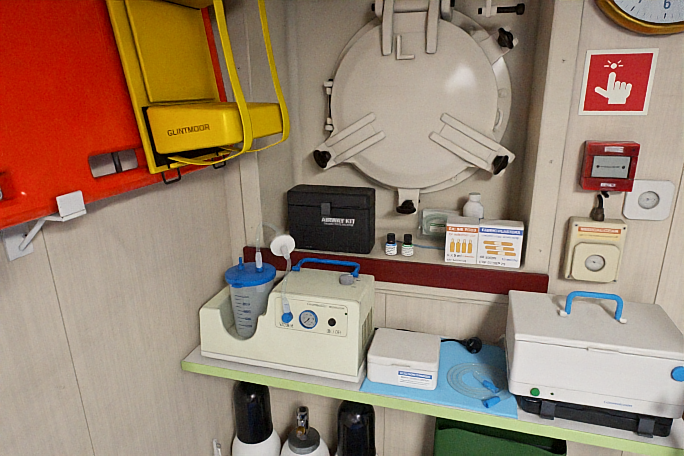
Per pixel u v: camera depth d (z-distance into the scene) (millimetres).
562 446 1131
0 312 677
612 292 1044
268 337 1047
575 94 946
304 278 1088
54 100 631
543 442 1171
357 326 980
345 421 1167
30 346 727
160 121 757
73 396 814
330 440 1417
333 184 1393
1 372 685
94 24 705
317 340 1013
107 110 718
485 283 1092
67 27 659
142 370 983
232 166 1223
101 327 865
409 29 1097
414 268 1132
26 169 587
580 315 914
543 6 1038
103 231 852
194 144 751
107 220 859
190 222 1109
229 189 1247
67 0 662
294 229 1233
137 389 972
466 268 1097
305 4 1256
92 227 827
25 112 591
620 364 820
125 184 743
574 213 1016
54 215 634
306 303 1003
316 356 1021
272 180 1278
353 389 998
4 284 679
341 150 1240
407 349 1015
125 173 747
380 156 1204
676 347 803
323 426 1408
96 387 864
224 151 969
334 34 1259
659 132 924
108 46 728
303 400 1399
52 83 630
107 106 718
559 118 957
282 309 1023
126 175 747
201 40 927
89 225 820
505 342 1030
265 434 1291
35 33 611
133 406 965
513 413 914
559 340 836
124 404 938
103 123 709
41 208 603
